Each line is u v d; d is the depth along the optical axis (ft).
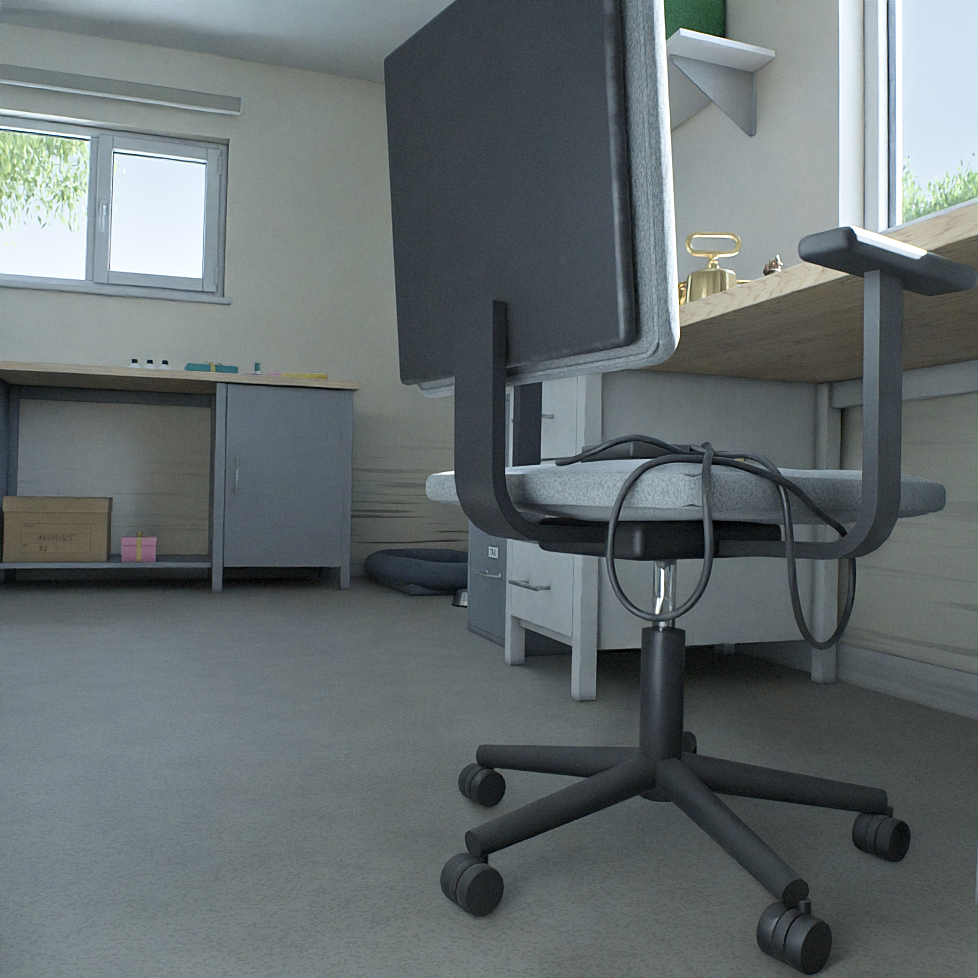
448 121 3.134
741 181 8.278
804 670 7.260
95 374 11.366
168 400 13.337
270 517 12.202
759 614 6.689
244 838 3.539
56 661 6.987
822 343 5.102
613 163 2.473
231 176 13.820
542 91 2.698
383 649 7.916
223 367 12.955
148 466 13.428
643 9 2.466
